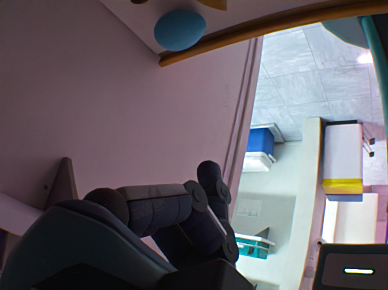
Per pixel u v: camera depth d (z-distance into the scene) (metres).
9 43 0.234
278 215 1.859
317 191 1.551
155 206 0.080
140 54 0.412
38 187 0.270
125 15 0.360
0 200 0.154
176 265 0.111
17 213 0.148
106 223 0.057
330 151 1.548
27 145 0.261
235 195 0.624
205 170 0.149
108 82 0.361
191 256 0.103
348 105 1.428
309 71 1.293
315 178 1.476
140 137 0.408
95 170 0.339
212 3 0.275
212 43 0.360
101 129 0.350
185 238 0.112
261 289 1.645
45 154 0.281
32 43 0.261
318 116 1.646
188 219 0.099
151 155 0.426
